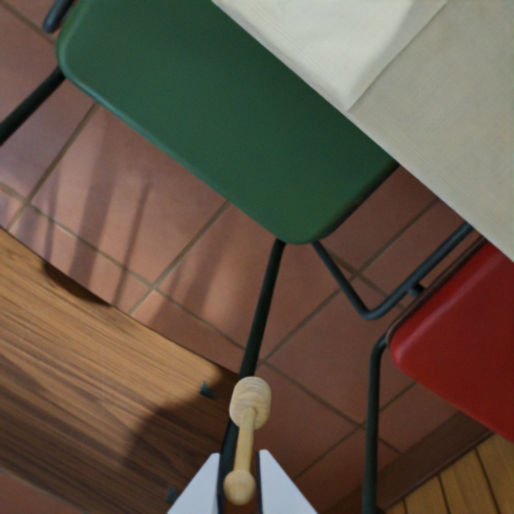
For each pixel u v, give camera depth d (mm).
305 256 1296
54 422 508
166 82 671
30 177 1223
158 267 1316
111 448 525
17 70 1122
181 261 1308
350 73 377
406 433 1531
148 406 569
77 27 646
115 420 542
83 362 556
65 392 529
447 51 370
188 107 683
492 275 779
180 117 689
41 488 476
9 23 1083
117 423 541
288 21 363
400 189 1219
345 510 1604
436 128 392
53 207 1253
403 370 859
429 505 1408
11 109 1157
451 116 388
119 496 504
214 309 1364
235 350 1417
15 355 518
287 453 1572
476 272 787
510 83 378
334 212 741
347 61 374
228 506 1671
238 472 239
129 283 1336
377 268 1307
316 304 1352
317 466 1592
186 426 577
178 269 1317
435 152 400
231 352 1420
